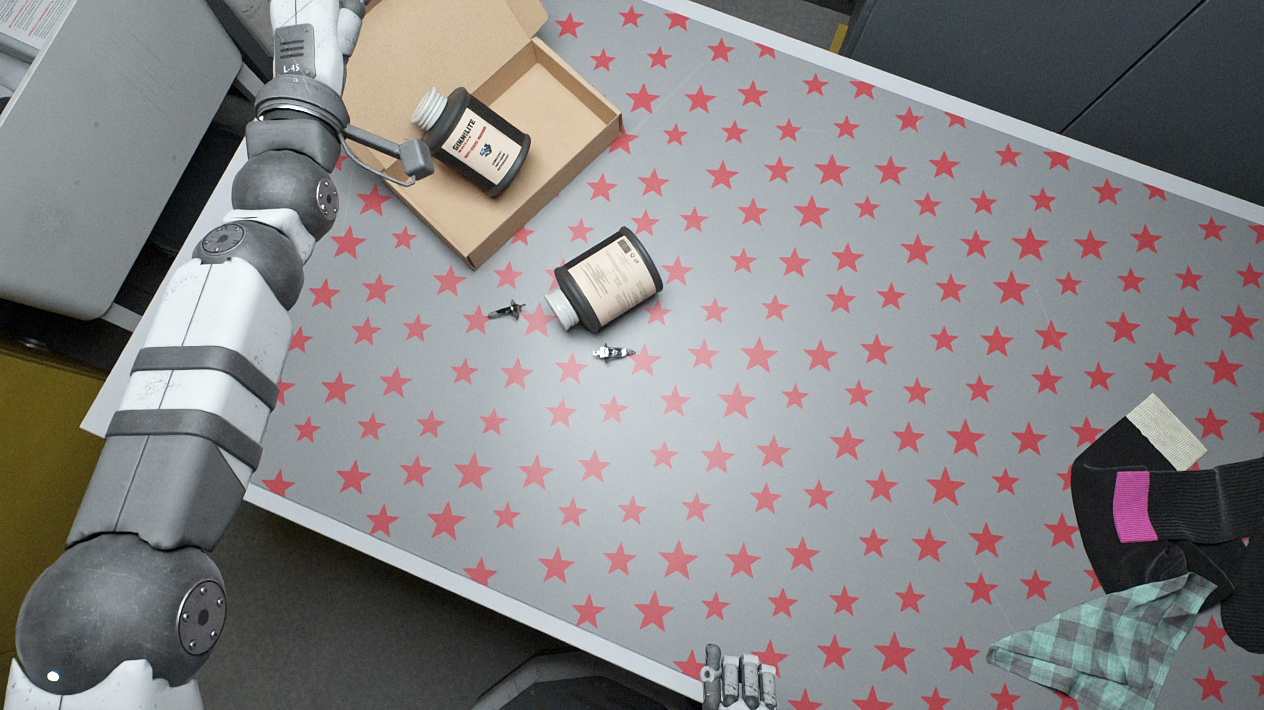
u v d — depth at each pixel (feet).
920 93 3.420
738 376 3.153
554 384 3.150
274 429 3.117
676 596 2.978
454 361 3.171
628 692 4.582
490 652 5.394
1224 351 3.165
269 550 5.542
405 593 5.477
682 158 3.350
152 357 1.511
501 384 3.151
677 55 3.451
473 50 3.154
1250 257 3.246
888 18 4.160
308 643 5.412
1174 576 2.918
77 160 3.566
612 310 2.995
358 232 3.288
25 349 4.726
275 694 5.345
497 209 3.300
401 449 3.099
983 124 3.388
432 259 3.261
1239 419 3.108
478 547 3.019
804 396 3.135
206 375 1.485
